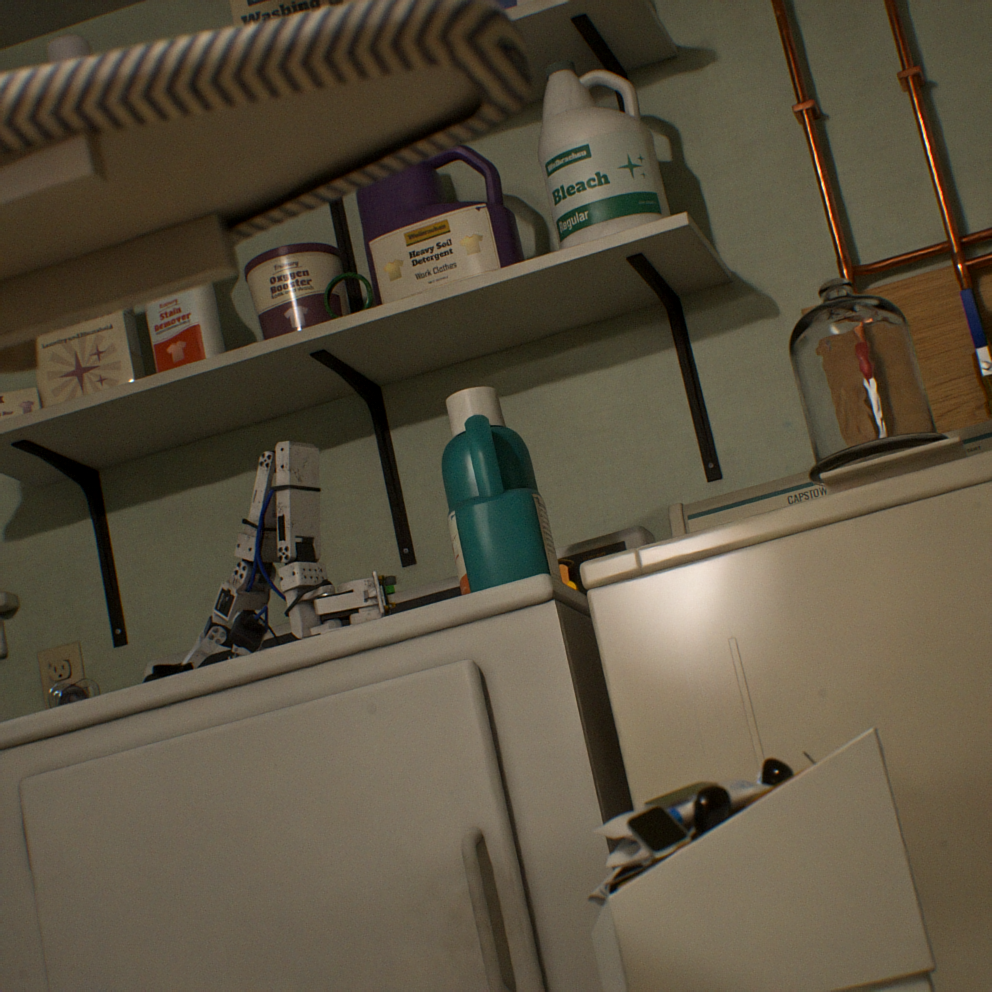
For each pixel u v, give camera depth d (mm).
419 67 1204
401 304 3258
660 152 3497
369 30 1182
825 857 1594
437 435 3515
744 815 1601
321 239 3628
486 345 3470
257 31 1183
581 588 3177
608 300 3390
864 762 1609
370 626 2632
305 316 3359
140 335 3686
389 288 3340
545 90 3534
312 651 2646
